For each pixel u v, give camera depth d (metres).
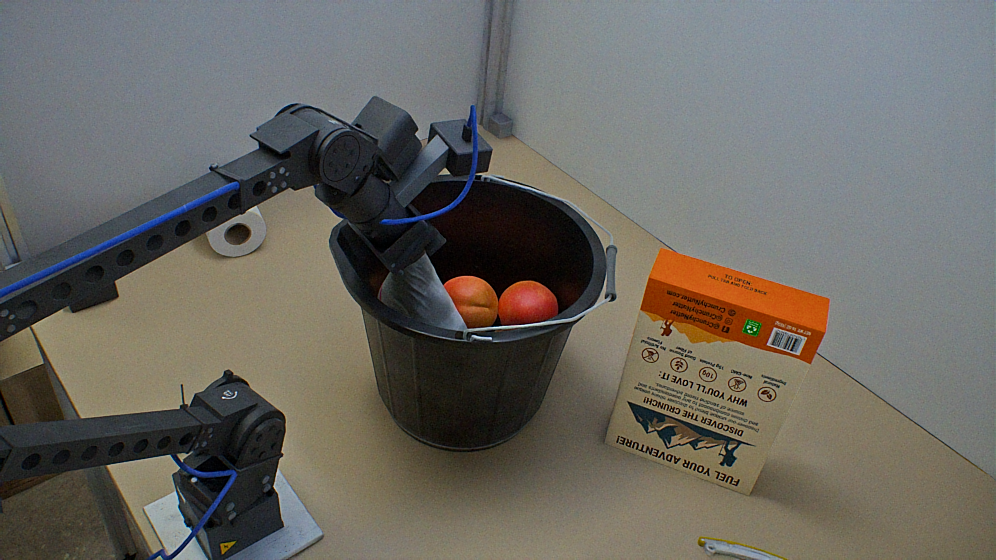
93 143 1.292
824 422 1.231
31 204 1.283
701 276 0.976
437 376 0.993
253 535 0.975
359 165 0.835
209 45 1.322
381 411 1.167
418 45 1.588
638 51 1.419
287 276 1.365
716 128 1.346
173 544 0.975
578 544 1.035
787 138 1.248
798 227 1.289
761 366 0.981
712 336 0.982
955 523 1.115
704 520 1.080
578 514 1.068
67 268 0.640
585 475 1.116
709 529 1.070
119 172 1.345
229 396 0.905
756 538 1.067
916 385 1.225
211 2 1.286
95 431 0.752
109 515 1.691
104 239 0.668
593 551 1.030
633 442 1.137
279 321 1.284
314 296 1.334
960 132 1.049
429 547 1.013
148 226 0.662
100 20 1.198
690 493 1.110
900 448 1.207
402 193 0.924
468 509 1.059
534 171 1.678
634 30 1.410
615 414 1.118
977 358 1.137
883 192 1.158
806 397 1.267
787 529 1.082
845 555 1.061
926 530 1.102
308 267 1.387
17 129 1.209
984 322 1.111
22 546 1.817
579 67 1.546
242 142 1.459
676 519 1.077
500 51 1.689
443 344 0.917
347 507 1.044
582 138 1.609
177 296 1.305
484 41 1.678
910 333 1.202
